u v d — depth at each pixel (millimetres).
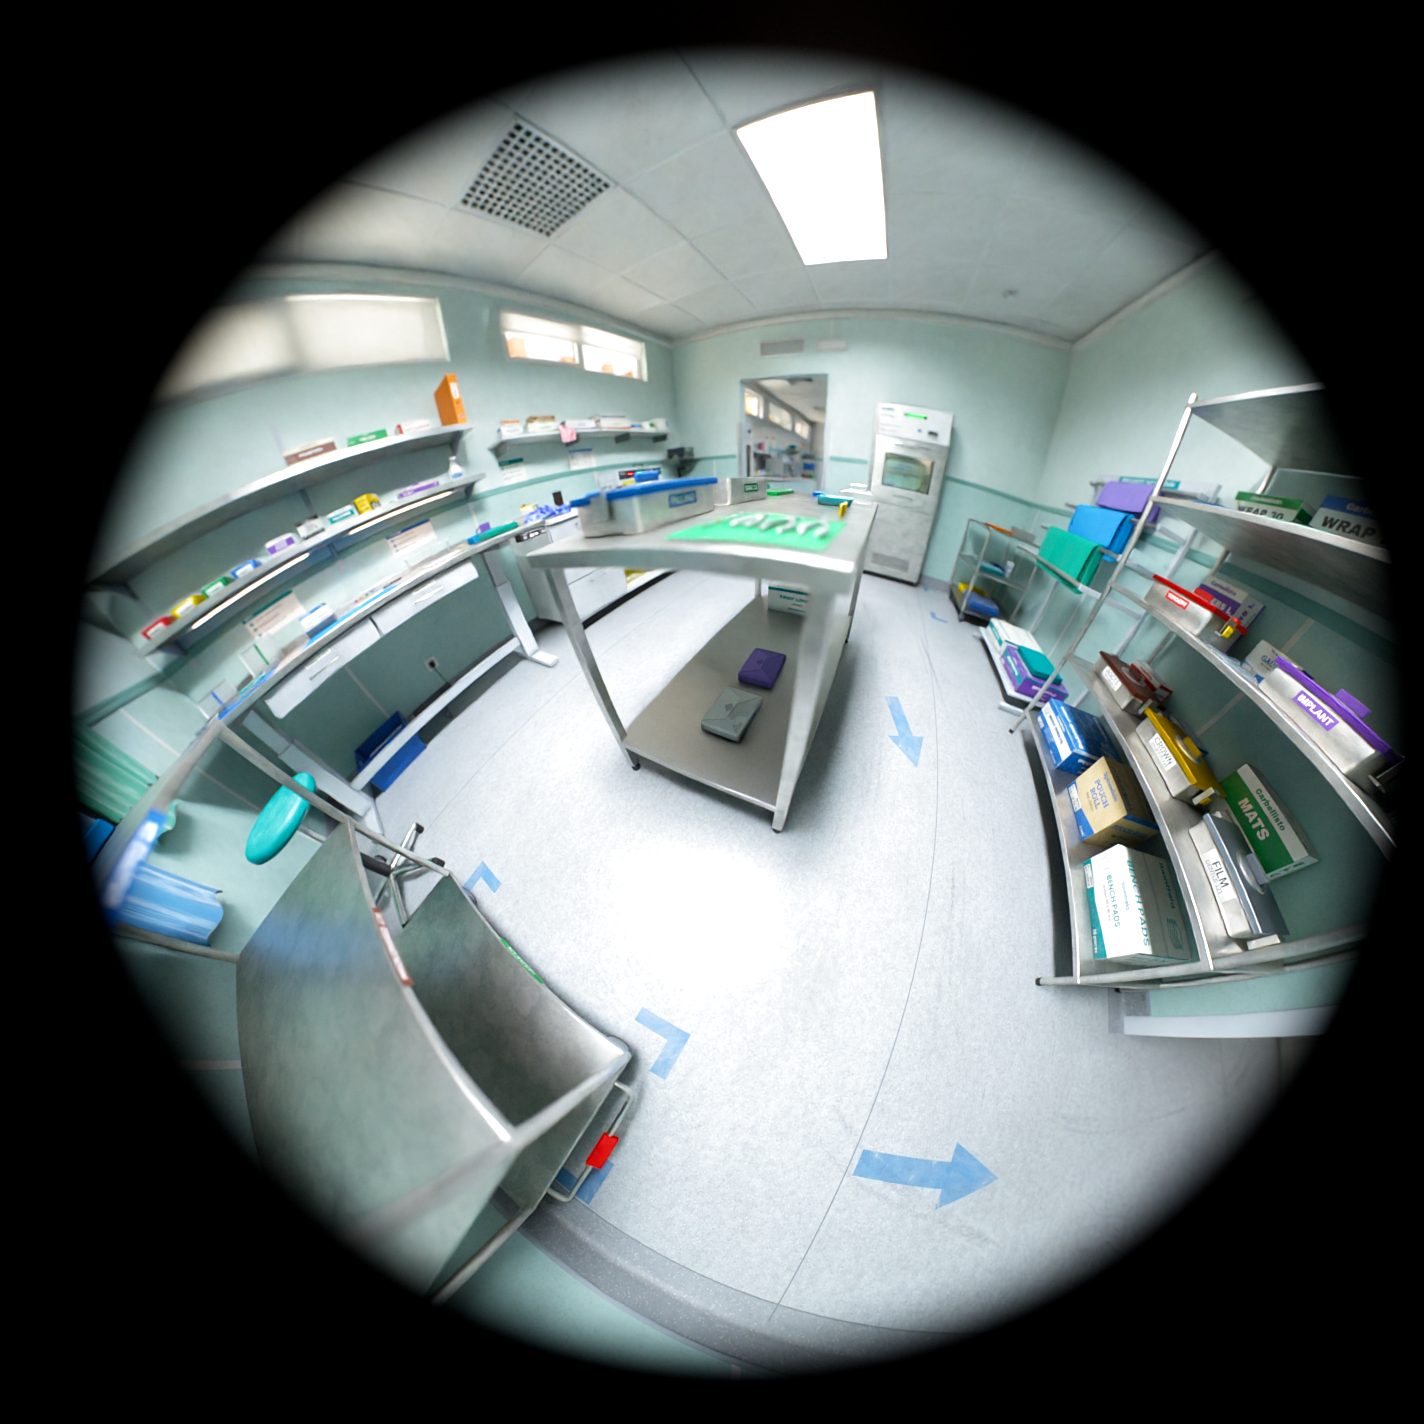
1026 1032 345
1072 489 1021
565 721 1344
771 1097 371
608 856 883
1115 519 581
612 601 2122
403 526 879
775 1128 306
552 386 1193
